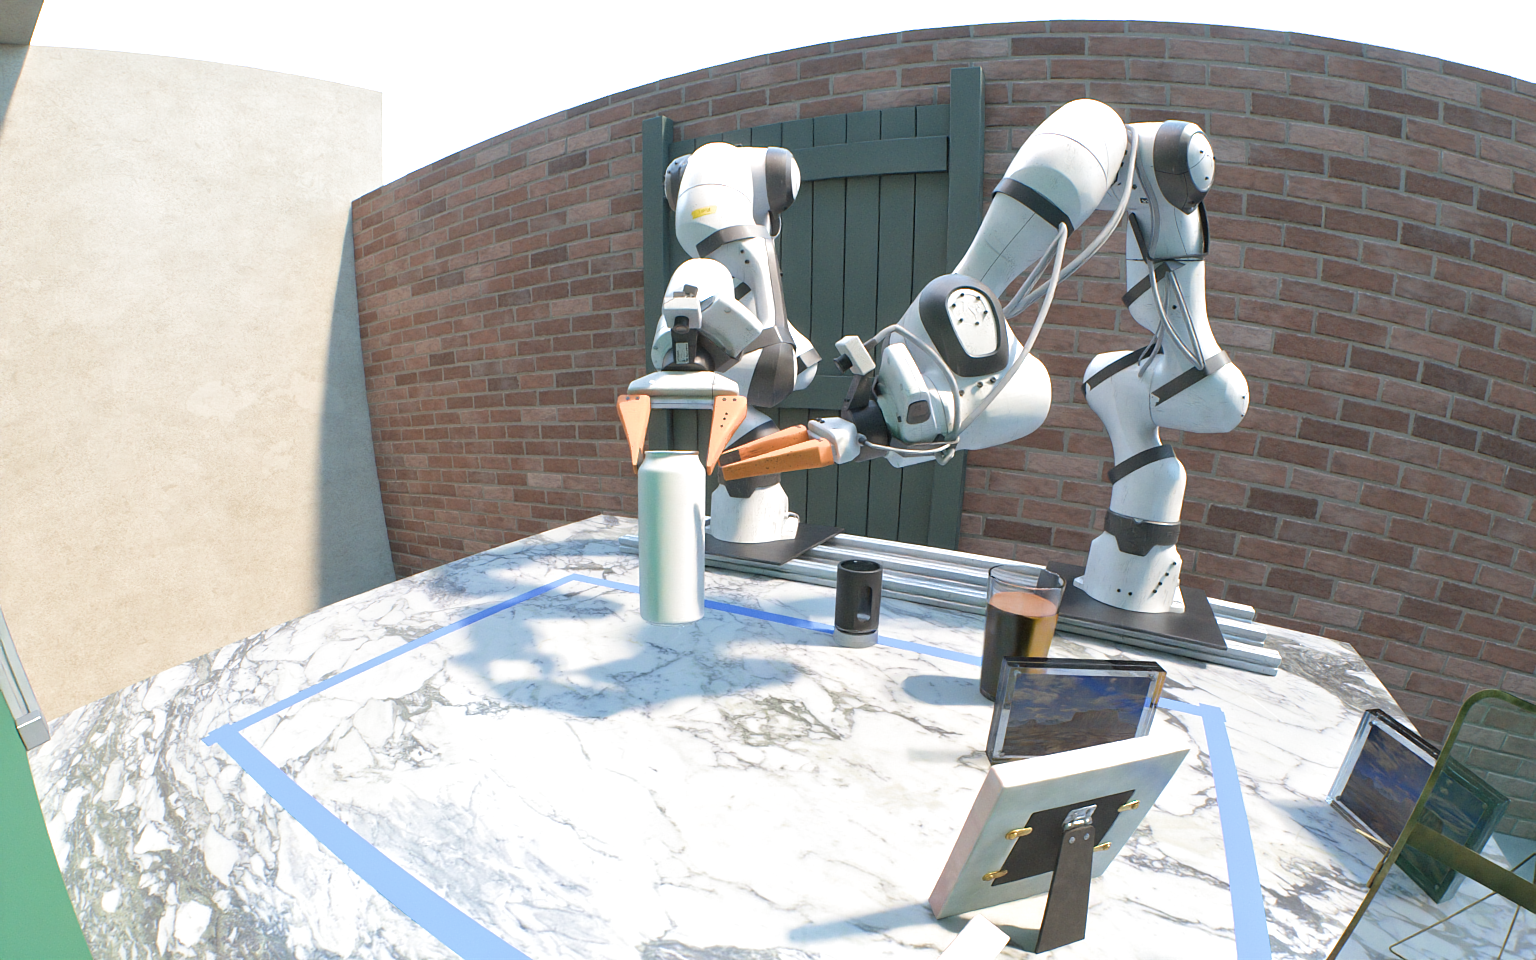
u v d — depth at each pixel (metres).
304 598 3.118
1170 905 0.425
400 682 0.755
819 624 0.934
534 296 2.417
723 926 0.428
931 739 0.651
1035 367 0.584
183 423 2.307
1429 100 0.881
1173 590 0.895
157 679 0.745
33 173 1.334
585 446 2.593
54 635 1.946
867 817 0.538
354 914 0.412
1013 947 0.403
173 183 1.876
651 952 0.405
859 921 0.432
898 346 0.545
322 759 0.592
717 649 0.852
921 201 1.639
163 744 0.595
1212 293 1.410
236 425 2.551
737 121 1.787
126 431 2.073
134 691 0.709
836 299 1.877
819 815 0.541
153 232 1.889
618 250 2.172
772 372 0.766
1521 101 0.735
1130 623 0.858
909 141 1.557
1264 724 0.663
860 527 2.148
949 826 0.525
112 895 0.383
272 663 0.801
